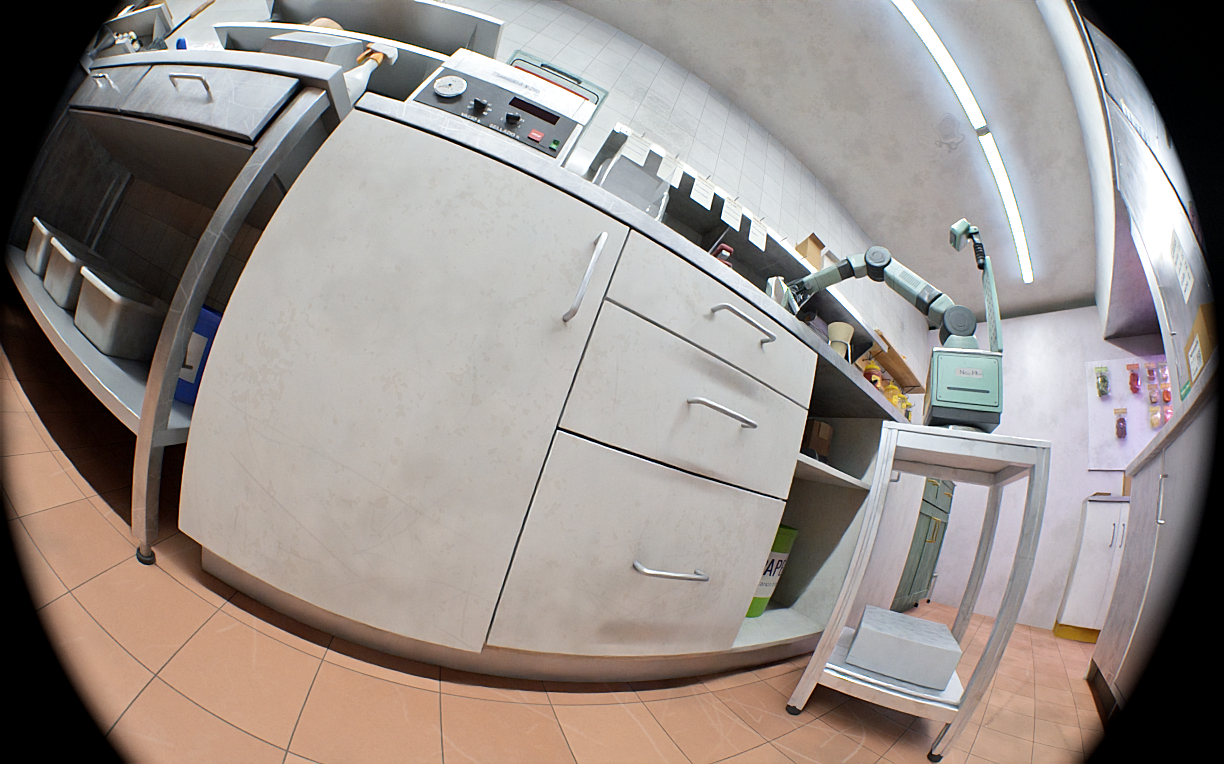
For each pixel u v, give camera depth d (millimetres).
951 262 1726
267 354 338
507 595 449
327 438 370
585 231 531
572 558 492
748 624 793
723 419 616
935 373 635
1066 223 735
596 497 513
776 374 681
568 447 501
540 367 492
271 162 317
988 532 547
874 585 894
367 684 322
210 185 417
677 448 573
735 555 617
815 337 744
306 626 359
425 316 433
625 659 534
